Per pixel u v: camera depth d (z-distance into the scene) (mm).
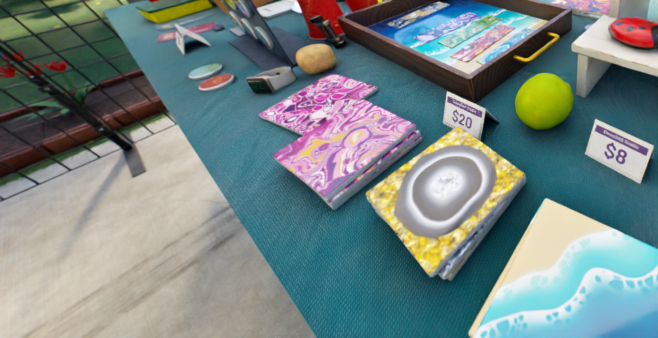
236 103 403
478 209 233
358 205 272
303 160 288
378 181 293
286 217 264
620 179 287
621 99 389
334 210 268
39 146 1258
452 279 219
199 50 536
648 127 345
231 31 597
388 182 256
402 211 233
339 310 206
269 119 364
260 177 301
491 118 357
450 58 471
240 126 365
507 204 264
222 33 595
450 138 297
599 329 170
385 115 340
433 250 208
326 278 223
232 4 460
